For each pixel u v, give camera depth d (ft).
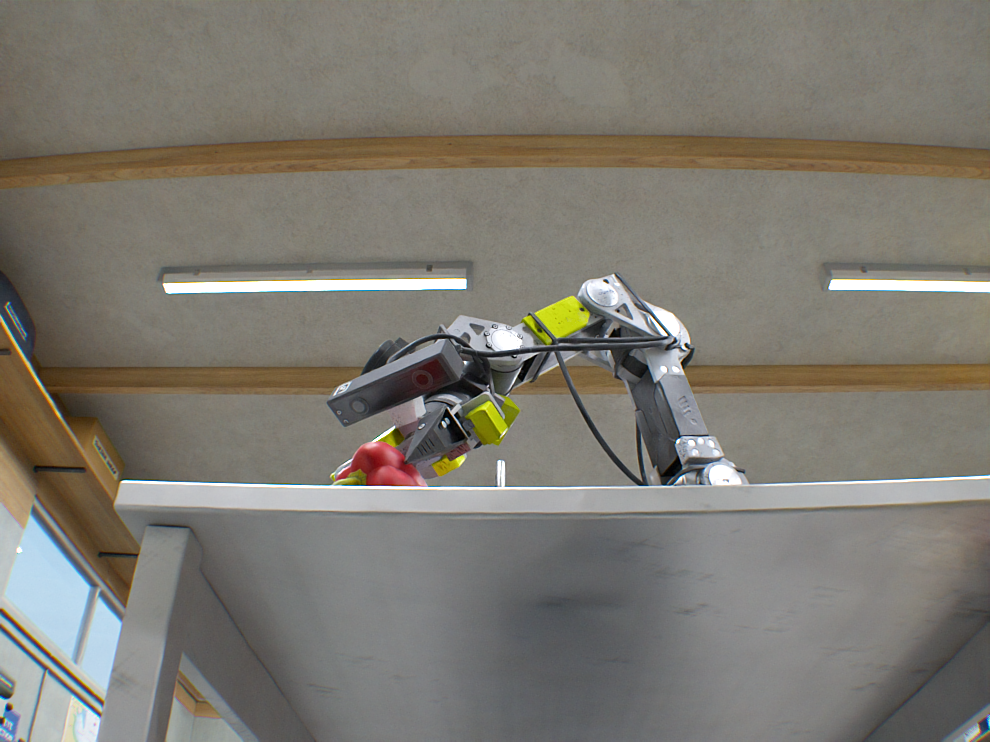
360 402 2.511
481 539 1.966
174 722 17.364
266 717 2.615
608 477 14.720
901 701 2.940
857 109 9.145
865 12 8.236
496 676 2.634
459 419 2.379
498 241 10.766
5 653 11.230
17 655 11.551
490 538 1.961
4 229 10.575
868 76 8.814
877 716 3.065
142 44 8.624
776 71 8.840
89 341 12.258
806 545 1.990
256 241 10.786
